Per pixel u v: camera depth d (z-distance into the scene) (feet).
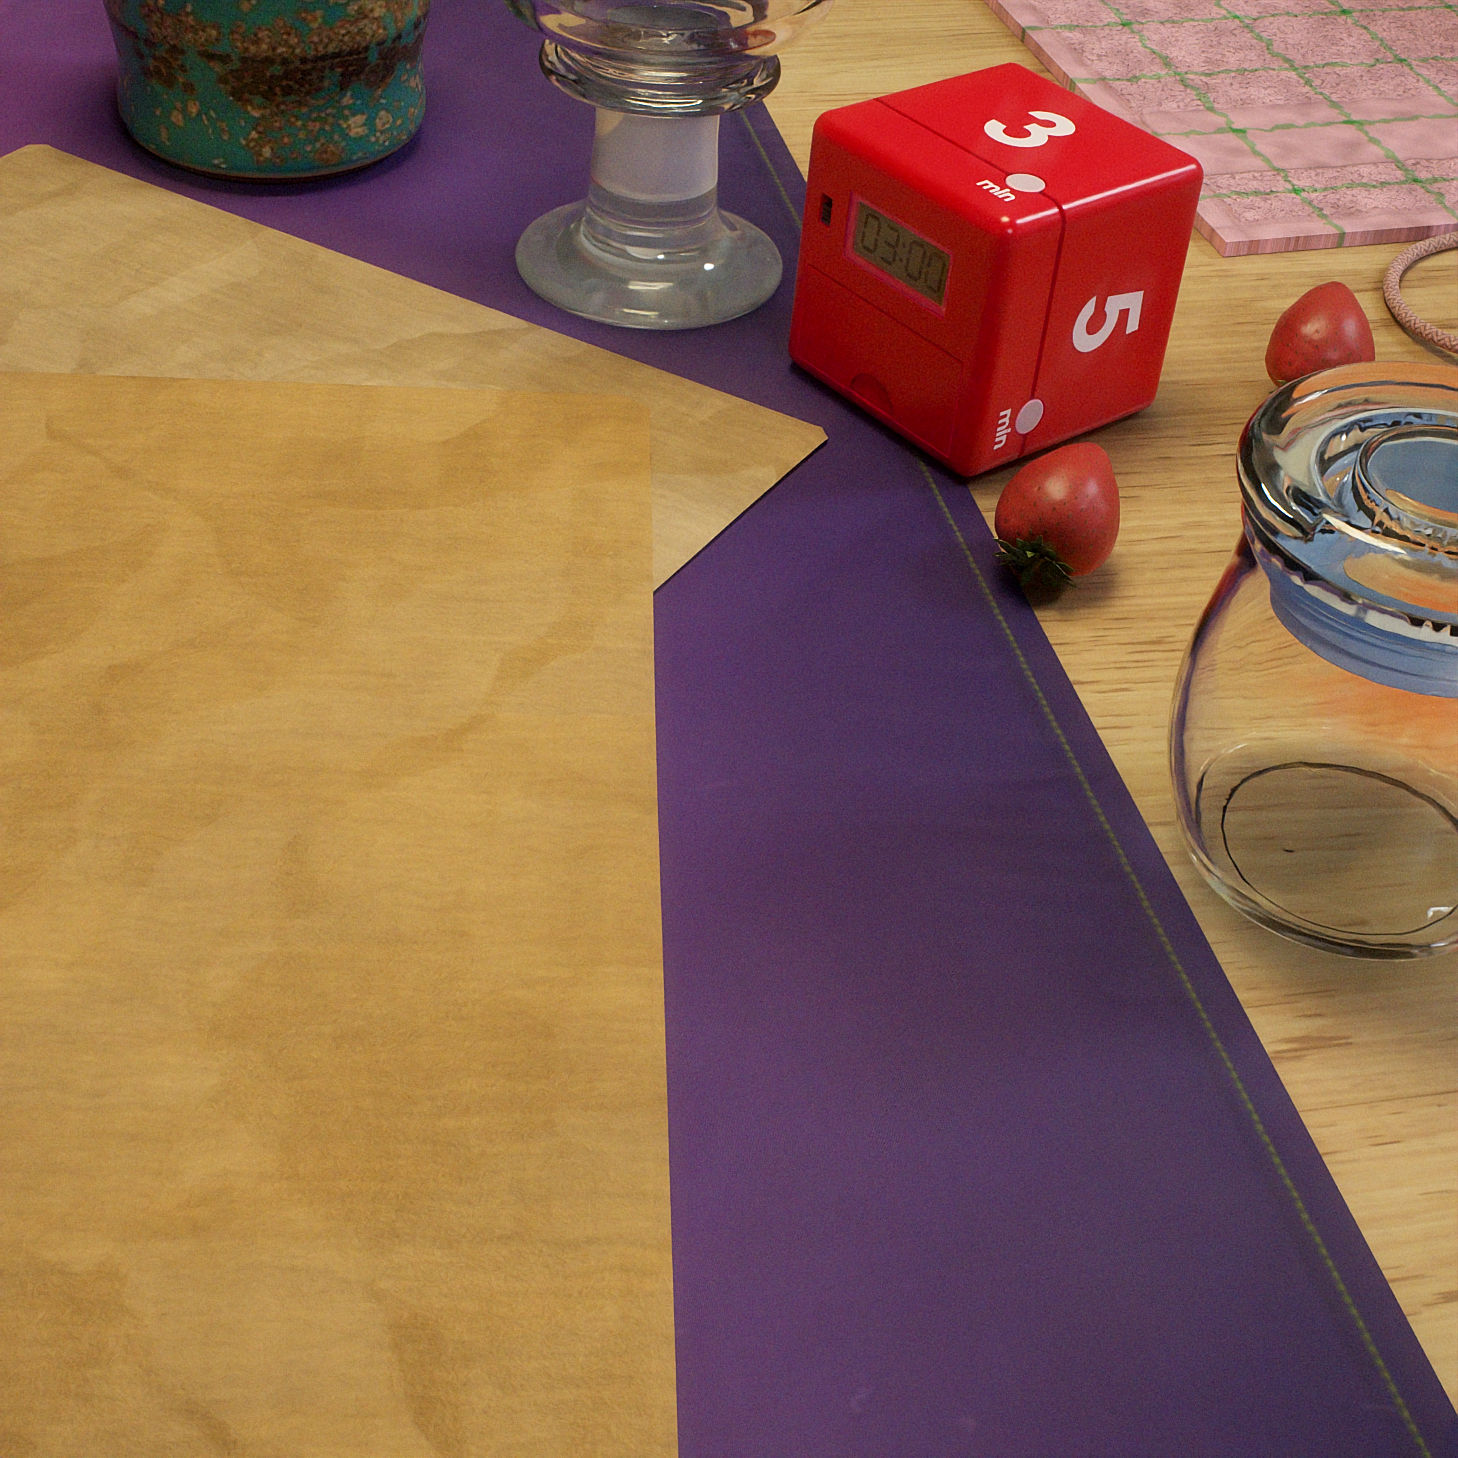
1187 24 2.339
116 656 1.465
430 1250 1.142
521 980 1.284
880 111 1.686
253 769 1.394
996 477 1.712
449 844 1.360
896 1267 1.159
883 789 1.434
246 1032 1.238
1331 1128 1.253
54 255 1.845
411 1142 1.192
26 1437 1.047
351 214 1.939
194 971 1.266
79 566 1.533
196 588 1.524
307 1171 1.173
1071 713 1.504
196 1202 1.153
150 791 1.373
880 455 1.718
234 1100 1.203
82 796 1.365
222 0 1.847
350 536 1.580
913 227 1.638
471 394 1.725
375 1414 1.069
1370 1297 1.165
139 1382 1.073
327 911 1.310
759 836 1.393
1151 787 1.458
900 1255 1.165
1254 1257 1.180
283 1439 1.056
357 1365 1.088
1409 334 1.919
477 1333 1.107
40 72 2.099
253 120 1.910
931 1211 1.187
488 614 1.525
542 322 1.828
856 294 1.708
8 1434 1.047
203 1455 1.047
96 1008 1.240
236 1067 1.220
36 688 1.436
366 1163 1.180
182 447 1.647
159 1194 1.155
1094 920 1.359
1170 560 1.647
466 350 1.780
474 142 2.054
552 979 1.286
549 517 1.613
